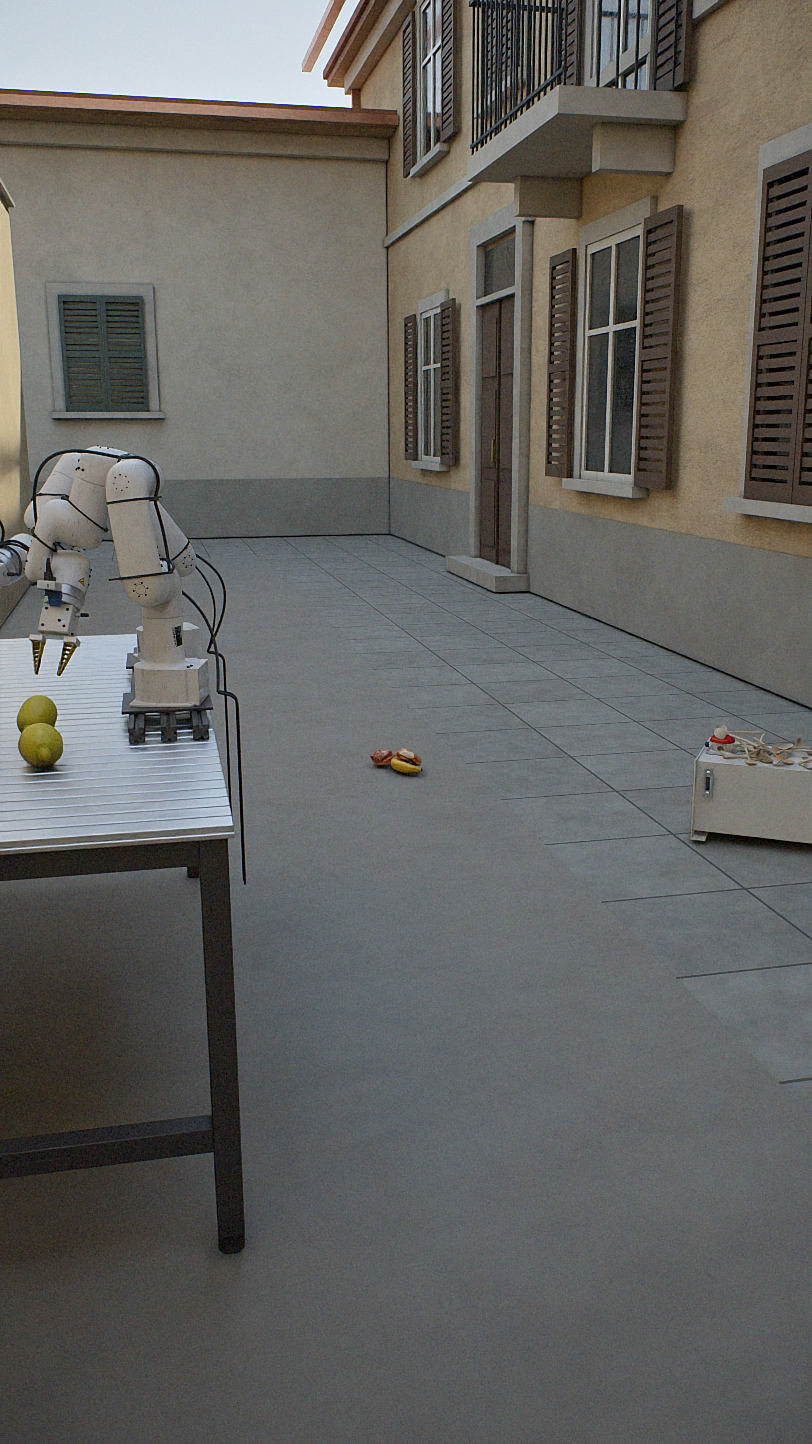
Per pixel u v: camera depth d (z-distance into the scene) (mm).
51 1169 1863
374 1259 1952
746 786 3818
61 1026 2718
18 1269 1932
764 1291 1877
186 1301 1860
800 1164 2200
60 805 1883
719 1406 1657
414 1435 1611
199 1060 2569
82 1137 1883
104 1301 1860
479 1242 1992
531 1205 2087
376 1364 1733
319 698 6008
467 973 2975
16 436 9921
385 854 3807
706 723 5487
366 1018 2750
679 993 2866
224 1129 1911
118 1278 1911
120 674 2889
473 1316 1826
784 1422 1630
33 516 2598
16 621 8448
